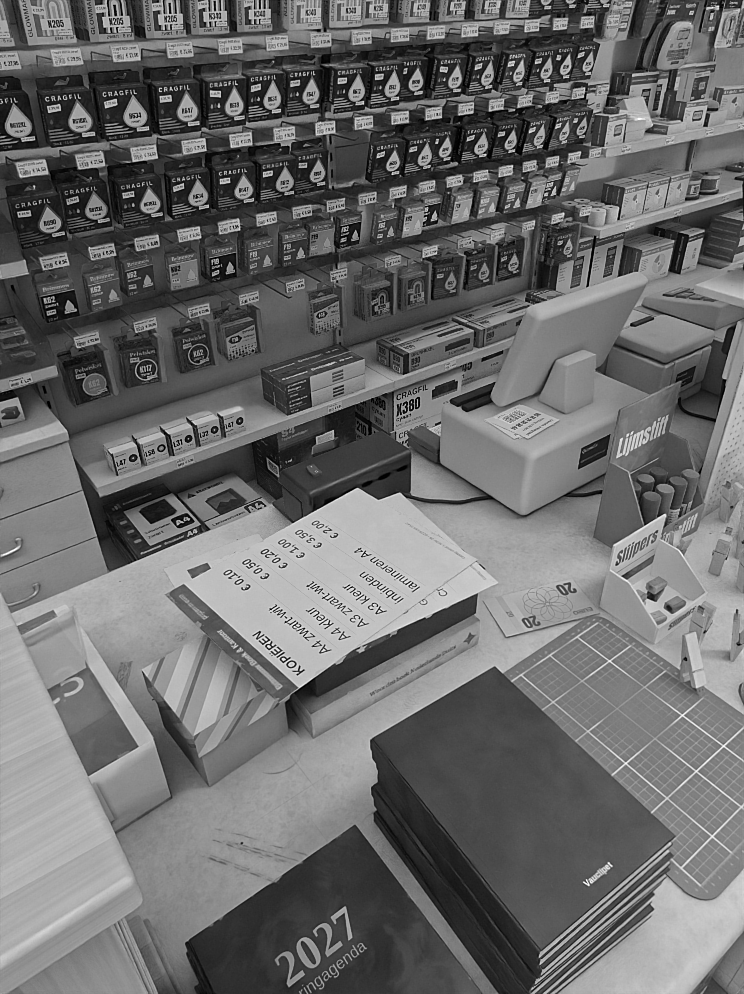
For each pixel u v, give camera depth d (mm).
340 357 2412
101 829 165
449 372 2759
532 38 2401
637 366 1346
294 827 712
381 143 2167
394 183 2493
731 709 813
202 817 722
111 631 934
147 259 1958
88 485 2366
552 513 1122
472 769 614
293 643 752
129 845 700
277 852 692
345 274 2240
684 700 824
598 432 1116
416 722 655
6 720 190
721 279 977
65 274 1819
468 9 2191
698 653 826
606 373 1410
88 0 1569
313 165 2096
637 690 837
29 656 209
